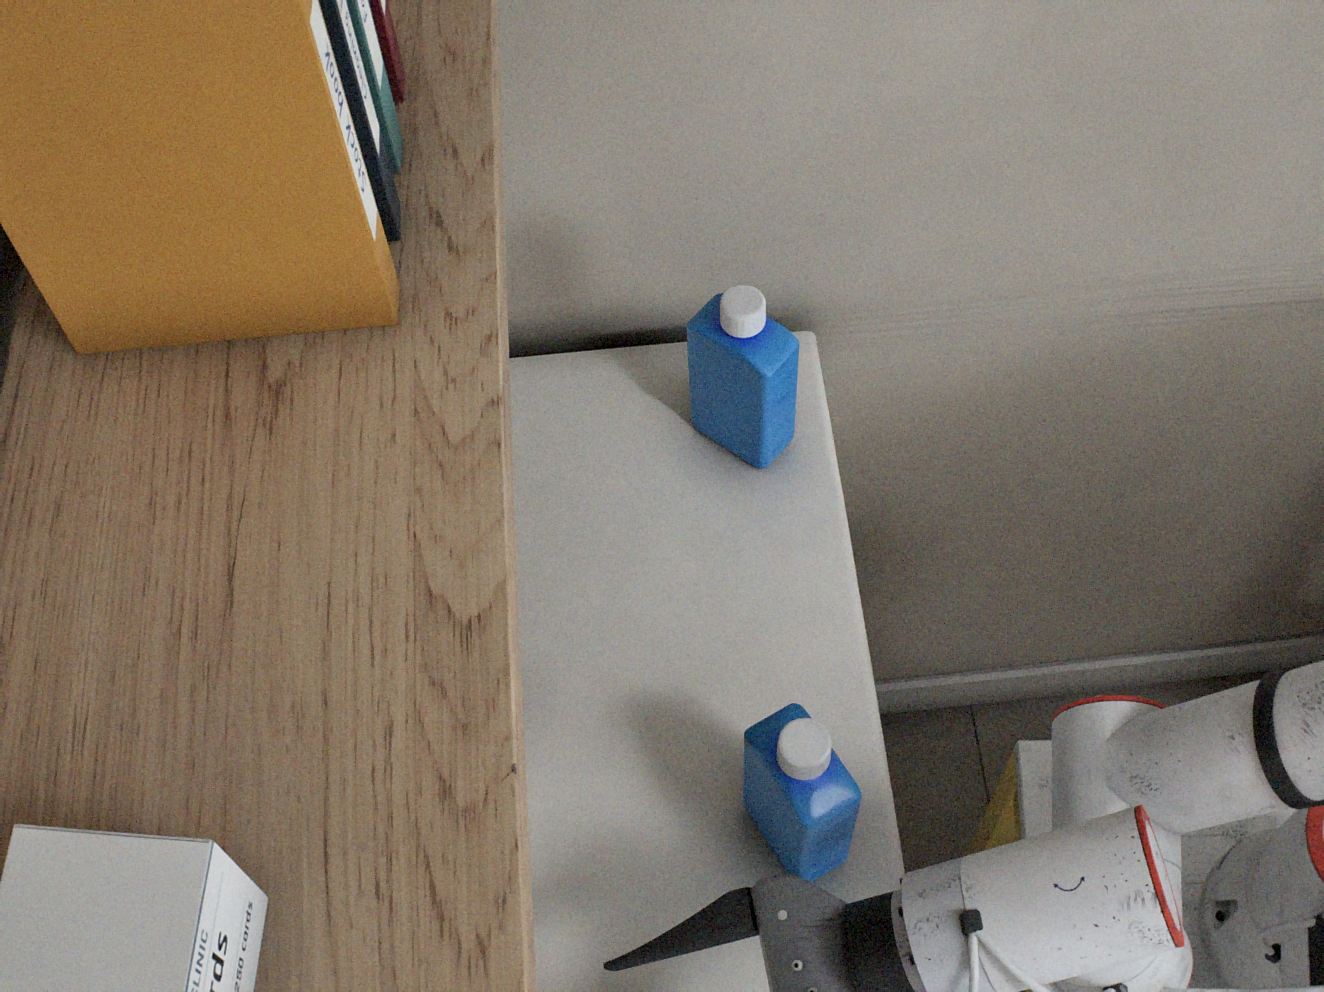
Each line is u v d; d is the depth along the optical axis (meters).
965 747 2.034
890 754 2.033
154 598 0.619
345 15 0.608
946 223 1.211
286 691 0.595
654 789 1.081
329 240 0.634
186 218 0.614
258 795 0.573
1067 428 1.495
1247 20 1.038
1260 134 1.143
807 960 0.826
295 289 0.659
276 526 0.635
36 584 0.624
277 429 0.661
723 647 1.137
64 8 0.513
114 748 0.584
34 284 0.711
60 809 0.572
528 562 1.181
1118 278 1.291
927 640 1.898
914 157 1.141
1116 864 0.755
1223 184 1.192
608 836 1.064
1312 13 1.035
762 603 1.155
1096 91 1.093
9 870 0.487
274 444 0.656
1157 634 1.951
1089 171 1.169
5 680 0.601
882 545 1.671
